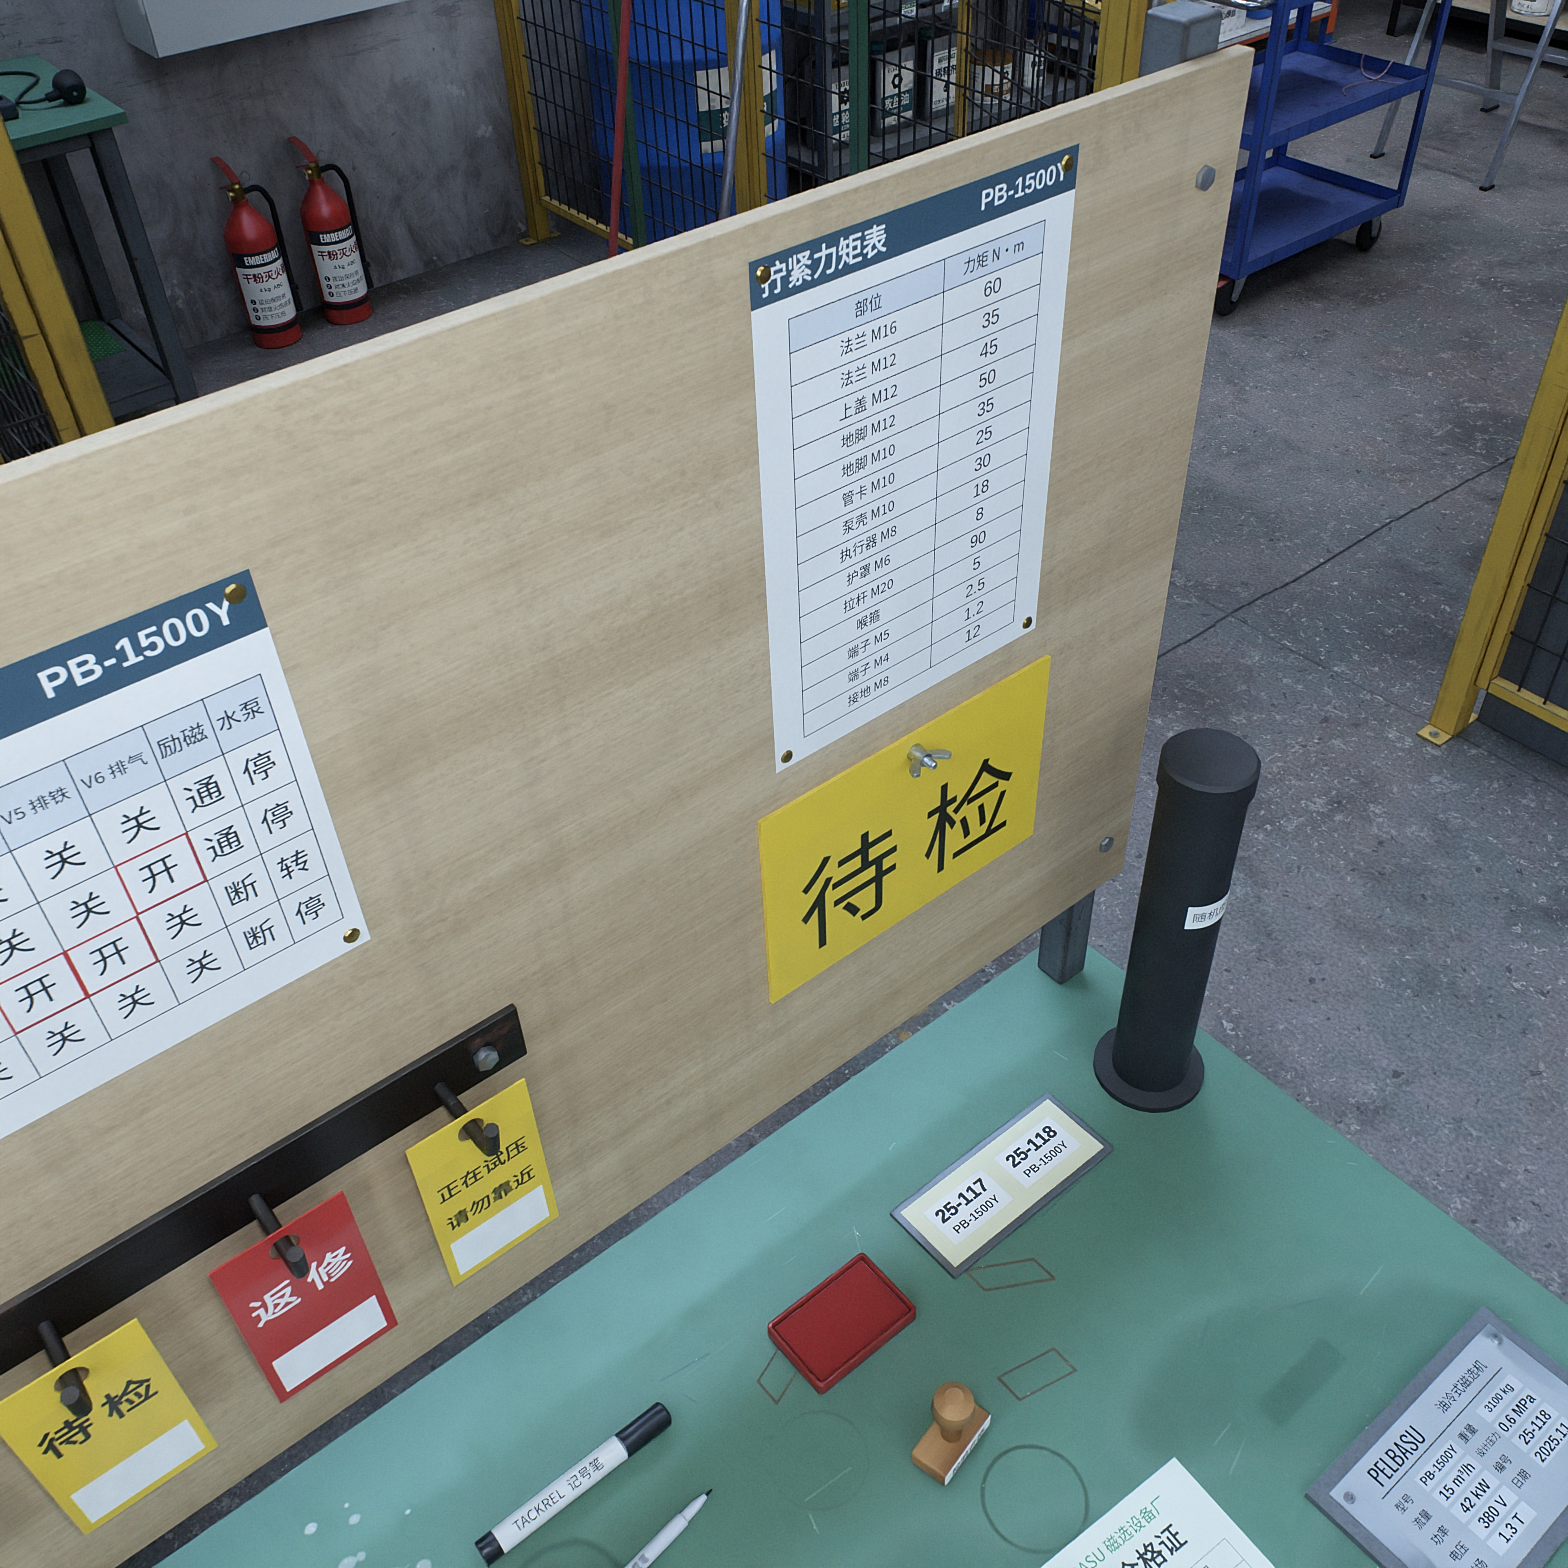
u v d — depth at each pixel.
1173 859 1.026
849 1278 1.076
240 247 3.988
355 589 0.612
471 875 0.740
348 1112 0.763
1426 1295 1.063
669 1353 1.050
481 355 0.594
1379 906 2.491
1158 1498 0.965
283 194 4.154
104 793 0.586
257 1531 0.969
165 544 0.550
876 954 1.032
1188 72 0.776
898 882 0.995
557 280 0.608
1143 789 2.723
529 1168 0.834
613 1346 1.055
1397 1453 0.975
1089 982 1.287
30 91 3.379
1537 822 2.626
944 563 0.855
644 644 0.735
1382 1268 1.080
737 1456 0.995
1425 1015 2.320
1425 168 4.895
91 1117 0.665
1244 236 3.928
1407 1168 2.119
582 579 0.688
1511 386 3.792
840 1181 1.148
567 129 4.289
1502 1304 1.057
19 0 3.534
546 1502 0.961
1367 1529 0.941
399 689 0.653
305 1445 1.876
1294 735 2.820
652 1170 0.989
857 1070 2.277
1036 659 0.971
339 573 0.604
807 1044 1.034
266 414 0.550
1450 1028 2.299
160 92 3.827
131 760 0.586
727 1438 1.004
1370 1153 2.139
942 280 0.738
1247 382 3.853
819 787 0.887
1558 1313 1.050
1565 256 4.357
